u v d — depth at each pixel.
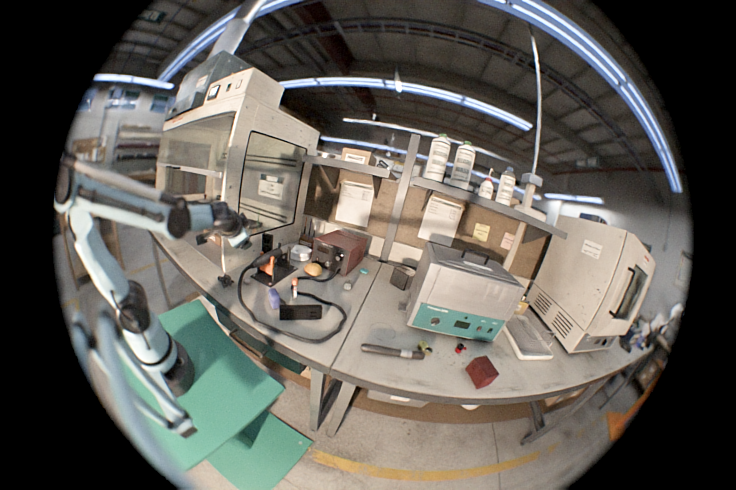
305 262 0.796
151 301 0.815
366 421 0.765
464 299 0.477
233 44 0.481
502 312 0.458
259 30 1.501
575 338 0.369
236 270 0.571
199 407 0.151
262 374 0.319
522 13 0.345
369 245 1.069
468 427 0.703
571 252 0.557
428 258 0.535
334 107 5.254
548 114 2.069
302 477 0.306
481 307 0.470
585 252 0.461
